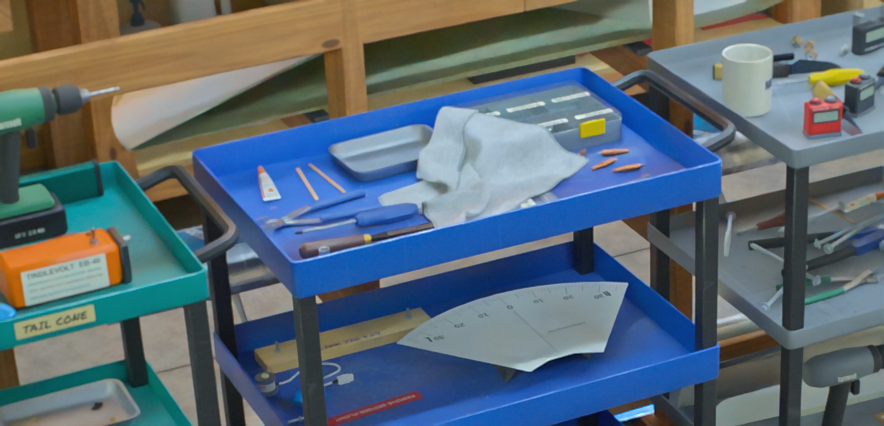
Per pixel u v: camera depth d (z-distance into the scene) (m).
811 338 3.456
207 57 3.314
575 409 3.311
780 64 3.587
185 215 5.131
